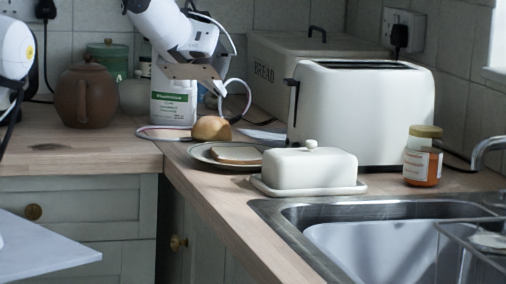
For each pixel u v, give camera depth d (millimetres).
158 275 2339
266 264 1479
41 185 2067
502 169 2053
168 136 2228
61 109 2230
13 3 2496
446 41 2262
